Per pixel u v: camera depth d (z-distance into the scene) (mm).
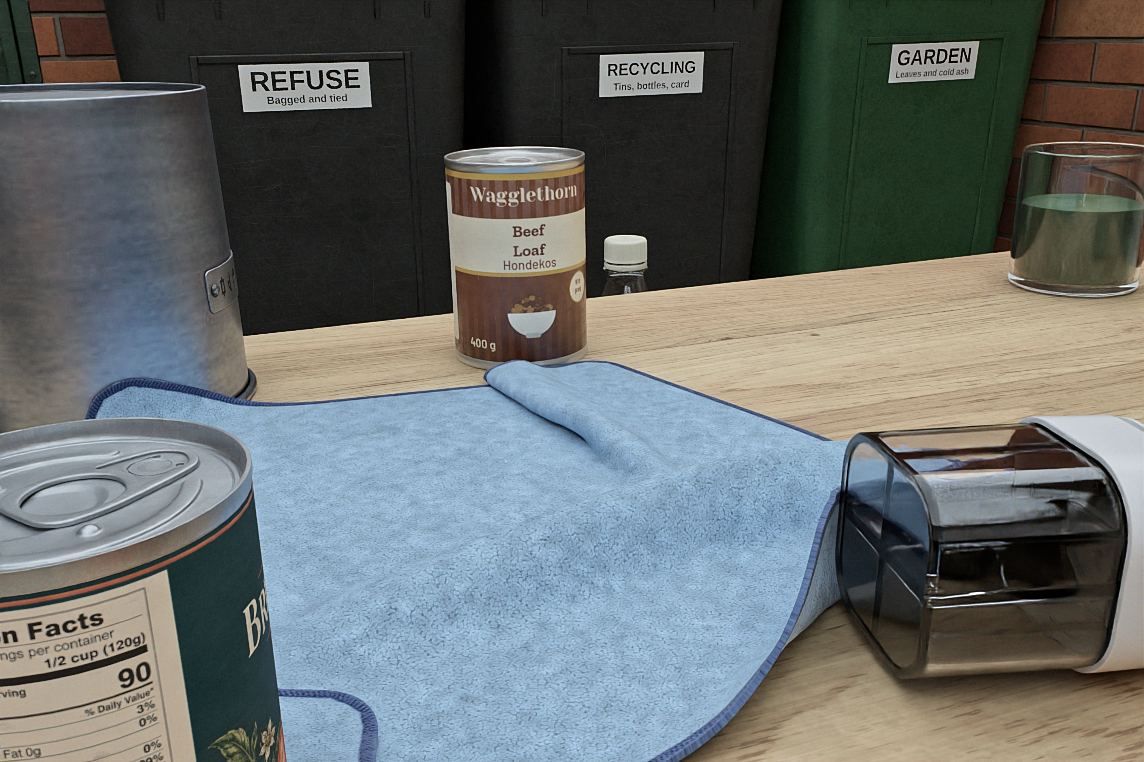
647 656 314
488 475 440
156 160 467
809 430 487
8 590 162
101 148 449
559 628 329
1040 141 2281
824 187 2117
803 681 305
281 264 1793
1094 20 2116
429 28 1743
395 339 638
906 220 2213
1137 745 277
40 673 168
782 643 288
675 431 483
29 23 2154
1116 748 276
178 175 478
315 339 640
